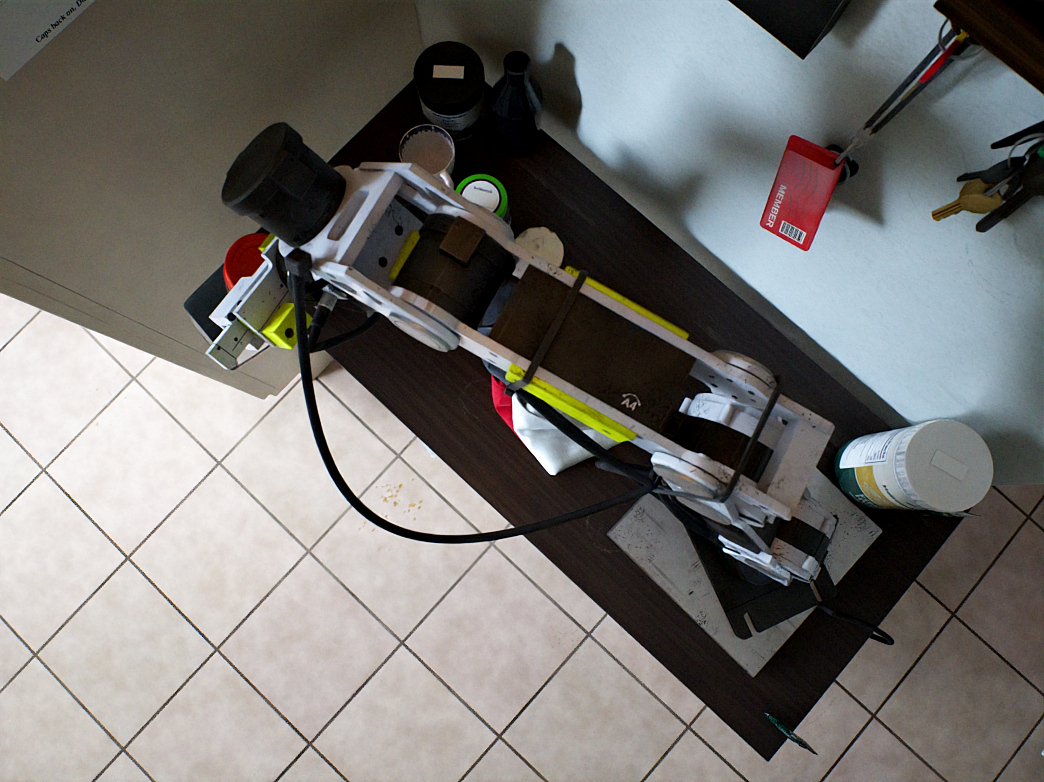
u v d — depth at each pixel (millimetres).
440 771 1584
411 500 1677
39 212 711
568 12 724
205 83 765
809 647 825
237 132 864
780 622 804
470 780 1581
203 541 1661
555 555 841
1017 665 1620
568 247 900
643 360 416
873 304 737
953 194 543
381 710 1604
